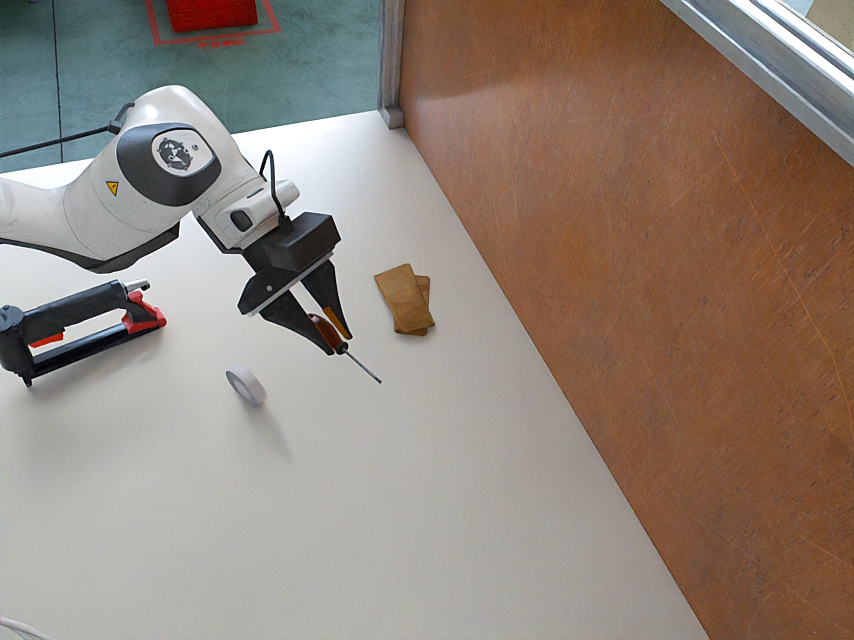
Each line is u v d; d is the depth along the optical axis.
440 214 1.300
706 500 0.782
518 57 0.927
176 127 0.623
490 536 0.909
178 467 0.932
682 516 0.838
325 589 0.847
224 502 0.907
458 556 0.889
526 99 0.937
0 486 0.893
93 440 0.946
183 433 0.965
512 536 0.912
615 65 0.735
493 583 0.870
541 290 1.047
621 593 0.876
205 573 0.847
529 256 1.055
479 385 1.061
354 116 1.473
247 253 0.716
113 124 0.615
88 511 0.882
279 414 0.998
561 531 0.922
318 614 0.828
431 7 1.161
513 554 0.897
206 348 1.060
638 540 0.924
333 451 0.968
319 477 0.941
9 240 0.602
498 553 0.896
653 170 0.721
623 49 0.715
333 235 0.678
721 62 0.595
